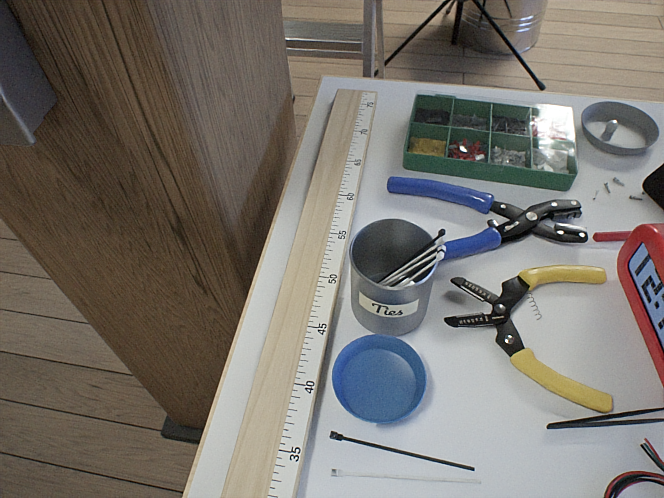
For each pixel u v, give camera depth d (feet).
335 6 7.520
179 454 3.558
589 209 1.616
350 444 1.189
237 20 1.474
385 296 1.201
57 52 1.156
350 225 1.563
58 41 1.131
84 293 2.147
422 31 6.984
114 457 3.557
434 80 6.246
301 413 1.199
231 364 1.328
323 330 1.335
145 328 2.321
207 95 1.331
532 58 6.485
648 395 1.231
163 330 2.301
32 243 1.888
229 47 1.440
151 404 3.795
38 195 1.630
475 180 1.715
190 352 2.451
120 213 1.627
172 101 1.217
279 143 2.106
